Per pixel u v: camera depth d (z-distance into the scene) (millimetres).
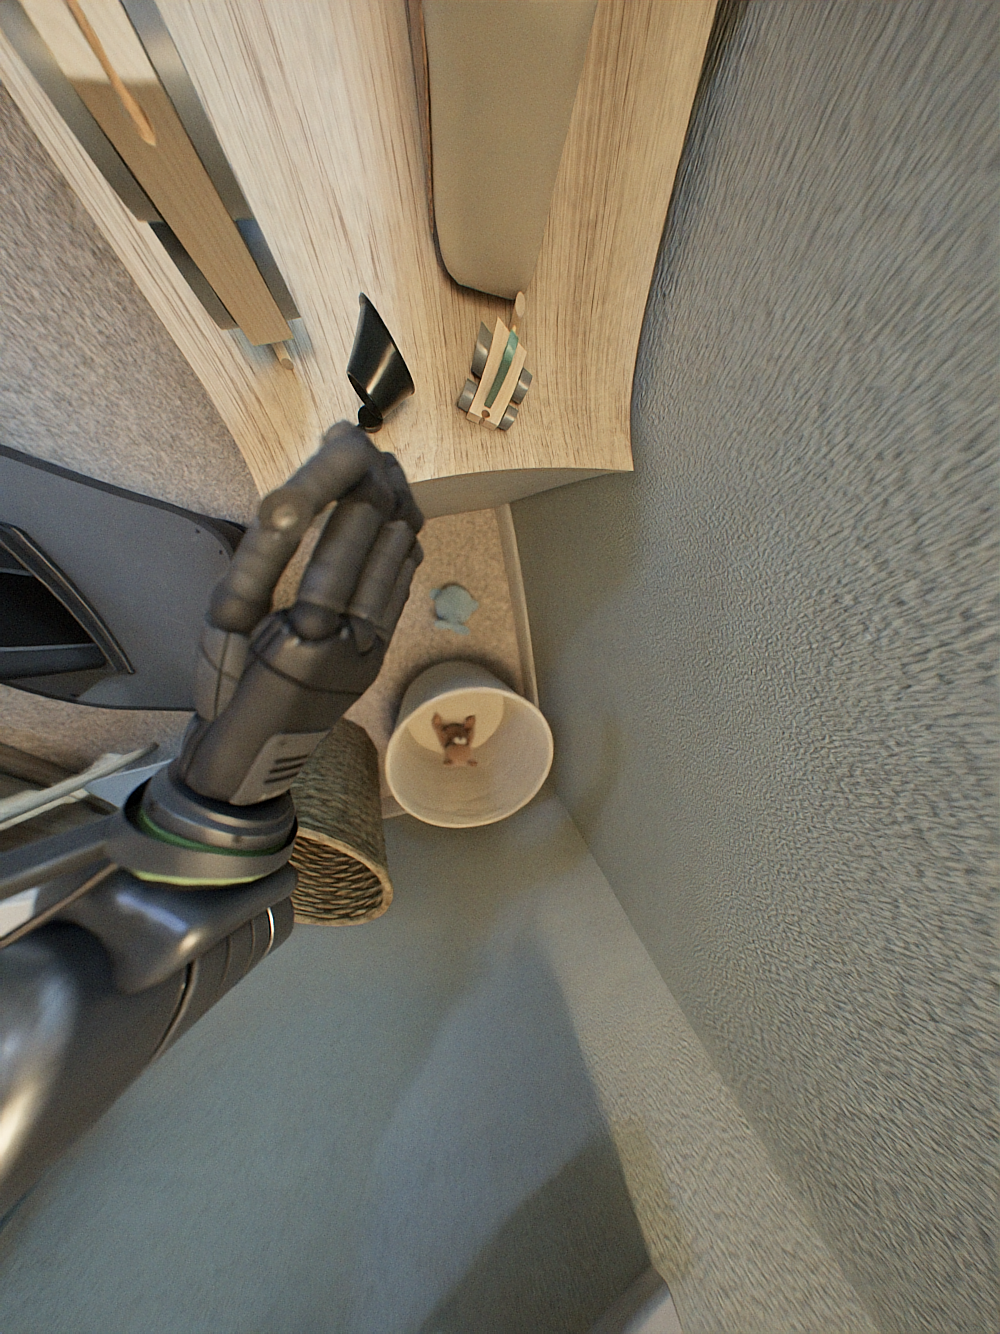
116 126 125
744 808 263
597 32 182
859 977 213
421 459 234
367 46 167
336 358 189
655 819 466
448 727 1021
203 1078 508
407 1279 366
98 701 554
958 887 163
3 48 158
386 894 625
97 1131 514
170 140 127
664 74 191
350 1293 371
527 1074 421
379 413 190
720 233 193
